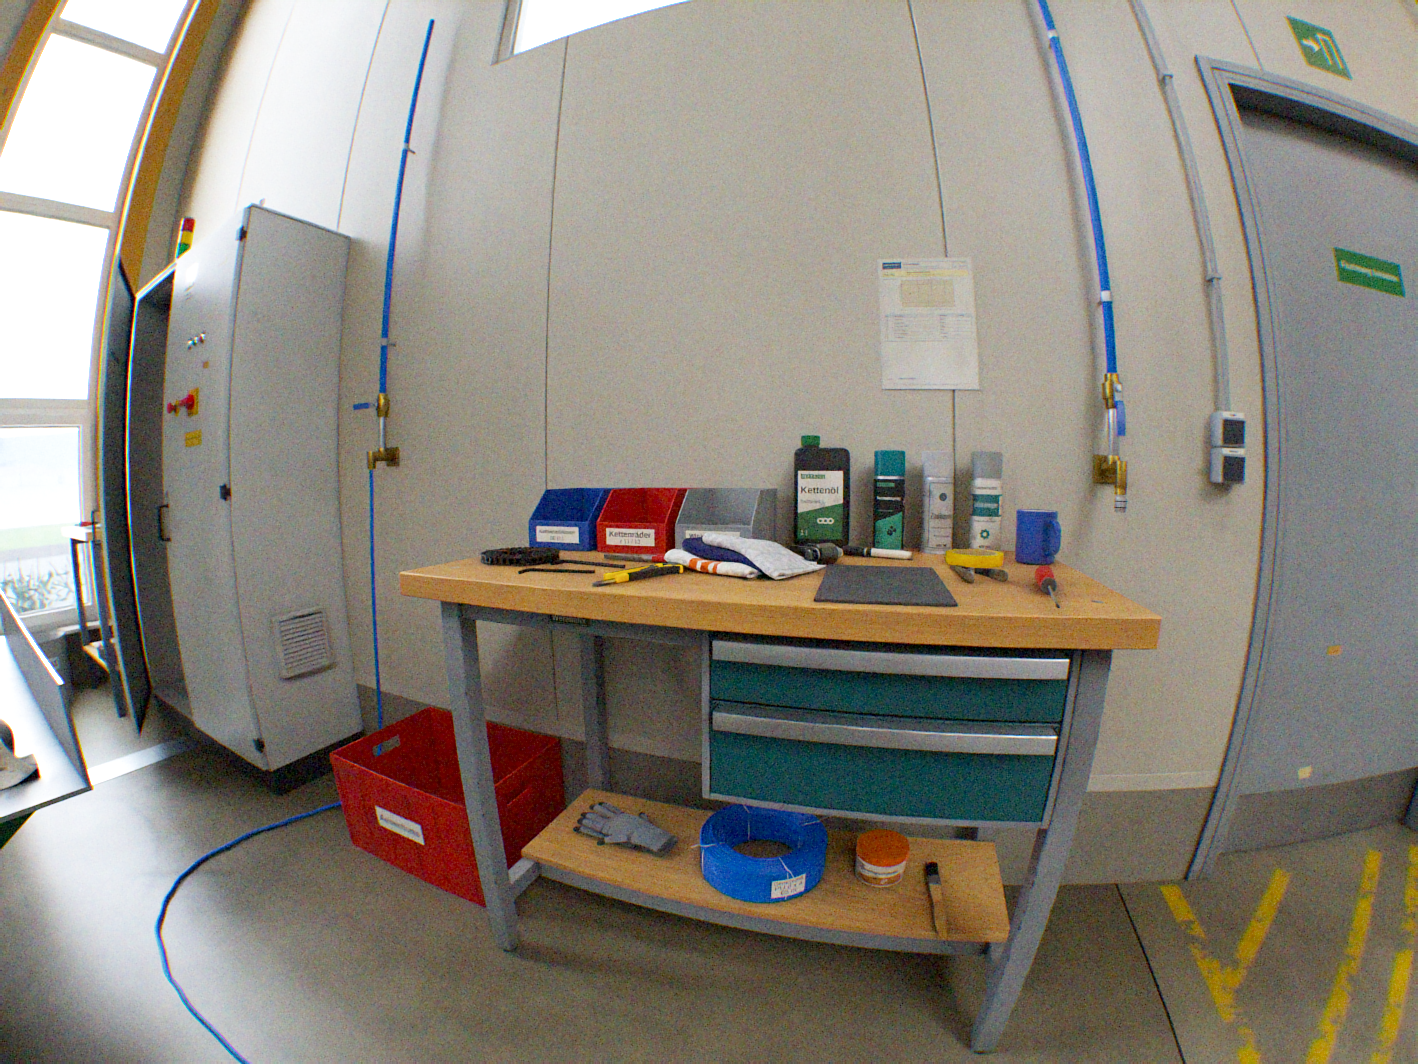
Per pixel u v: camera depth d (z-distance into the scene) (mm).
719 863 1004
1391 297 740
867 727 669
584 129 1347
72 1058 300
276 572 1509
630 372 1362
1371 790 829
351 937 943
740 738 755
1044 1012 742
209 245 1334
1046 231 1023
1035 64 963
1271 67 713
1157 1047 561
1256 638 919
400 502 1651
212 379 1328
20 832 772
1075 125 917
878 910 922
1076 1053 621
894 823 1245
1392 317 748
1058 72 947
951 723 662
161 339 1798
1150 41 840
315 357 1607
